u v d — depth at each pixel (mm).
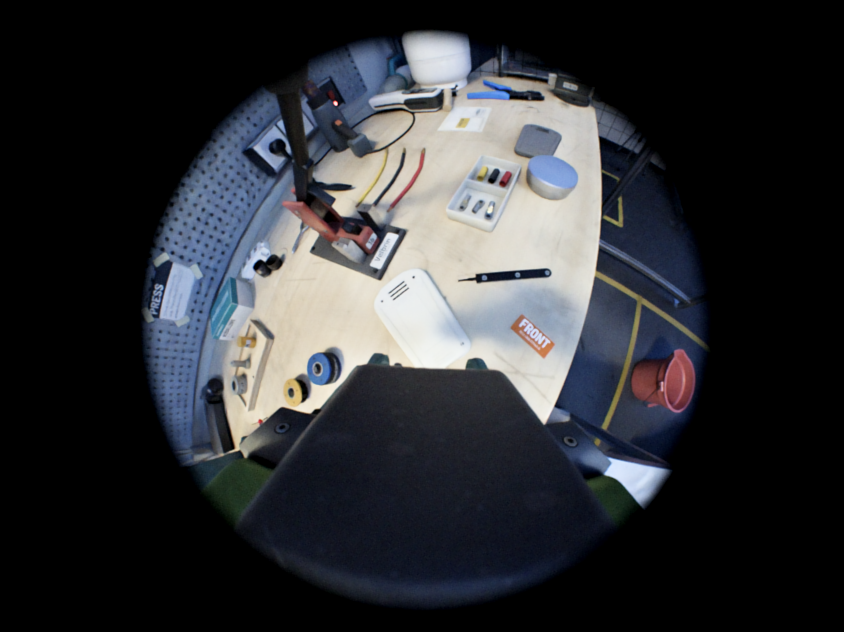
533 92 279
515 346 213
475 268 242
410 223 279
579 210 220
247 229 378
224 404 330
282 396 279
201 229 249
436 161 297
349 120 441
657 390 567
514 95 288
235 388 272
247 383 295
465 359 224
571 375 919
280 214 391
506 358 213
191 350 315
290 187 413
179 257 230
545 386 196
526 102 292
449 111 333
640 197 932
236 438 301
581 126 245
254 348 304
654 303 820
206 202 232
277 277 337
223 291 306
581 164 231
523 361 208
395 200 287
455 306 239
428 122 336
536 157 217
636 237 916
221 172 229
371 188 315
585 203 219
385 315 243
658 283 747
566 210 225
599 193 215
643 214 912
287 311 309
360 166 346
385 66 383
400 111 380
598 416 823
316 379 236
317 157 417
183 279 246
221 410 310
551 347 201
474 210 252
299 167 113
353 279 283
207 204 237
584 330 943
